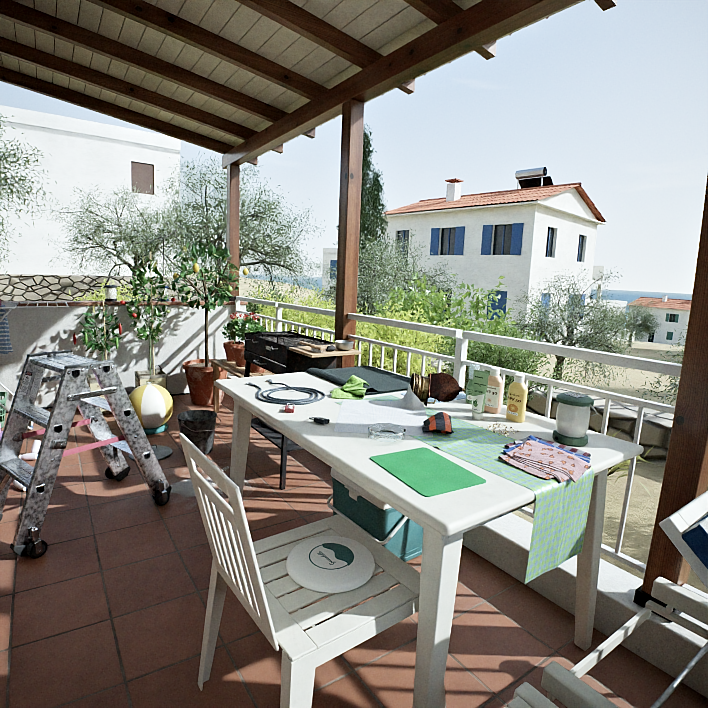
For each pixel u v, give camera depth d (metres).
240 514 0.808
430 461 1.161
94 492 2.392
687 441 1.325
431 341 4.382
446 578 0.983
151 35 2.701
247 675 1.321
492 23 1.795
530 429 1.454
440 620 0.989
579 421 1.296
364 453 1.207
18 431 2.076
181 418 3.036
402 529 1.865
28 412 2.002
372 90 2.519
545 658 1.416
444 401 1.630
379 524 1.808
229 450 3.073
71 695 1.207
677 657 1.319
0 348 3.144
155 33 2.673
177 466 2.778
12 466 1.986
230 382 1.934
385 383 2.000
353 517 1.950
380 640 1.482
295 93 3.196
